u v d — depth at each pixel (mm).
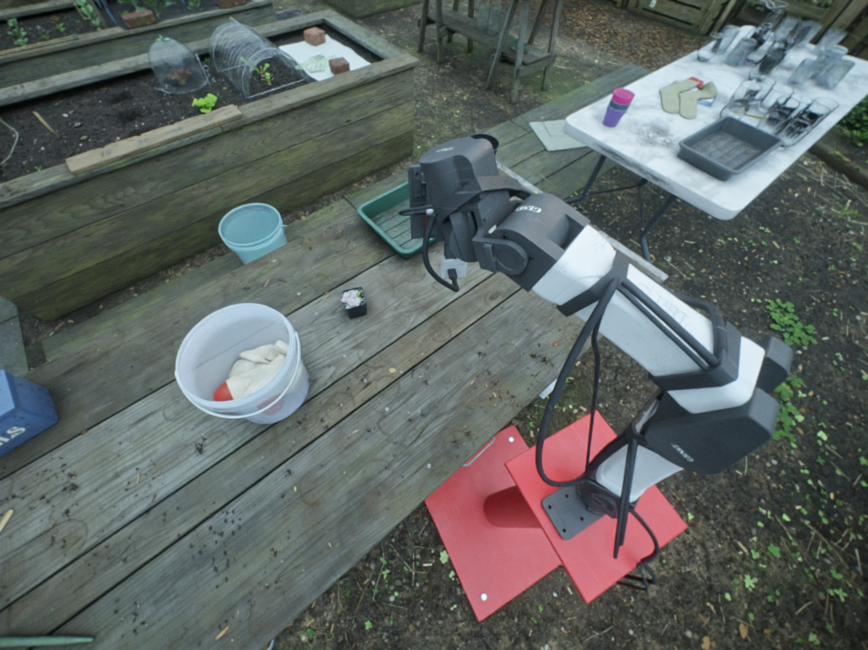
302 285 909
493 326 849
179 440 693
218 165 1750
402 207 1074
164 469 664
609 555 587
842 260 2060
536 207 316
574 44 3699
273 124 1784
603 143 1402
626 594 1192
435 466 674
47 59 2485
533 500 631
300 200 2205
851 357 1706
